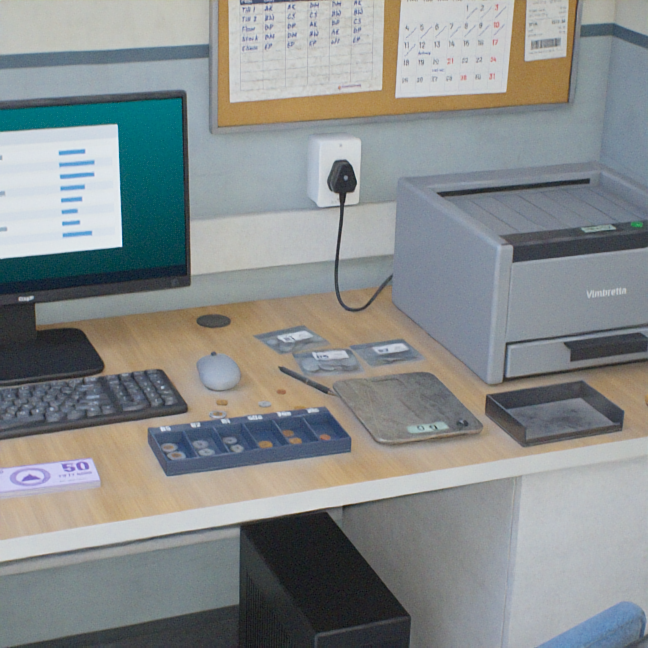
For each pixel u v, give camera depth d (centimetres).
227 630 303.7
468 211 260.8
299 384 244.6
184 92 242.5
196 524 207.2
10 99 250.7
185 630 300.0
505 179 269.4
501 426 231.7
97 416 228.7
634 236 244.6
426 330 263.6
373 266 286.8
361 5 265.3
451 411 232.8
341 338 262.6
